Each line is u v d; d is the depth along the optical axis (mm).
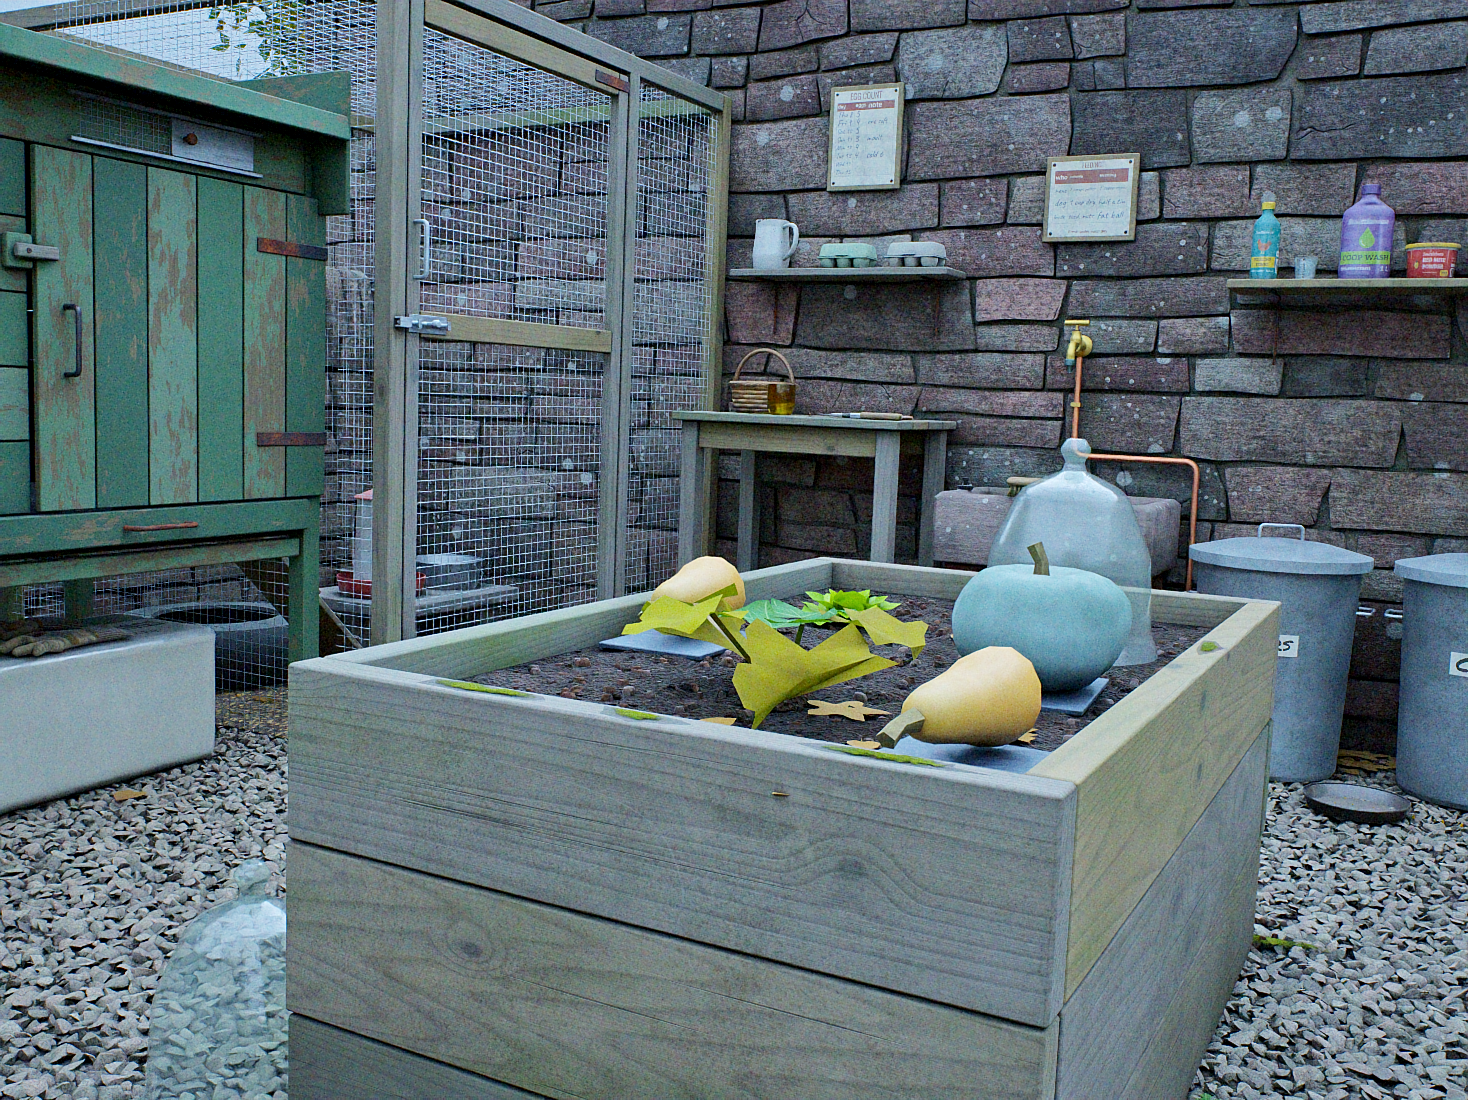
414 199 3013
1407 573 3108
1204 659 1628
